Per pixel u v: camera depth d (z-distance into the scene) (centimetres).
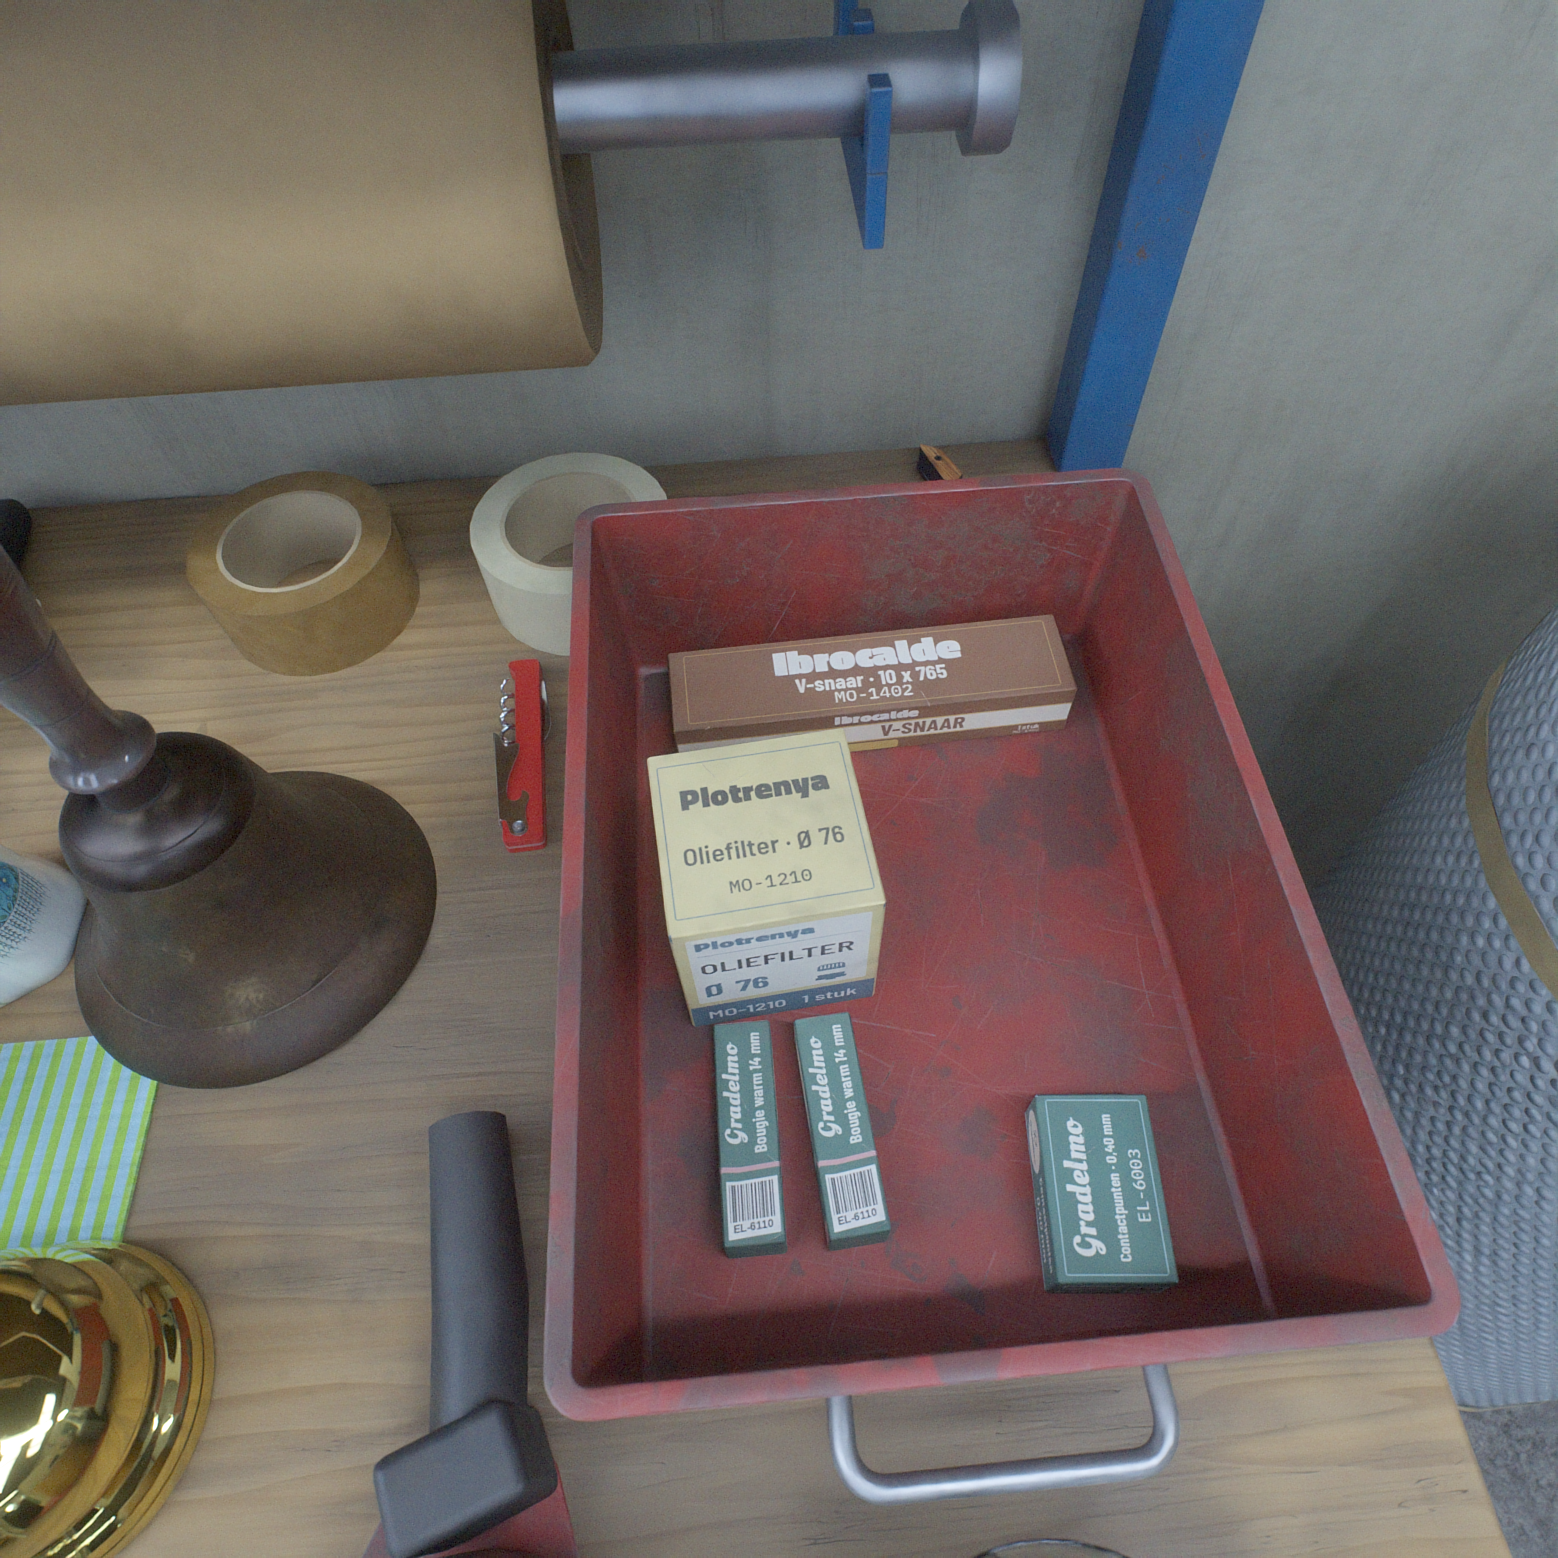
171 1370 38.9
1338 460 73.0
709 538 51.2
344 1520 38.0
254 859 43.0
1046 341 63.1
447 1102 46.0
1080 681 57.3
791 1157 44.1
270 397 61.8
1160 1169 43.7
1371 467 73.8
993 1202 43.1
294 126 32.6
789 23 48.1
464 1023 47.9
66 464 64.5
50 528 65.2
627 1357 38.1
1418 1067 67.2
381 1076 46.6
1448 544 81.1
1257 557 80.5
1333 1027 36.1
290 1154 44.9
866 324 61.2
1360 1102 34.8
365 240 34.5
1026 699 52.8
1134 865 51.2
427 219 34.2
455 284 35.9
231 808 41.9
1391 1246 33.5
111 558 63.7
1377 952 70.5
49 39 31.8
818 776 42.9
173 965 43.9
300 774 53.3
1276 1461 38.6
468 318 37.1
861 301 59.9
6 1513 33.2
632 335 60.5
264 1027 45.7
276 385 41.2
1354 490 75.5
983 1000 47.7
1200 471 72.7
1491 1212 66.4
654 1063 46.4
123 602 61.8
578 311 38.1
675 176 53.3
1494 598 87.0
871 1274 41.7
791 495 50.1
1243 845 41.6
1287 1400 39.6
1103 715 55.5
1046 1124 42.3
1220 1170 43.6
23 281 34.6
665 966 48.8
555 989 48.7
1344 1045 35.6
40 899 48.2
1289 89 52.3
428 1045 47.3
